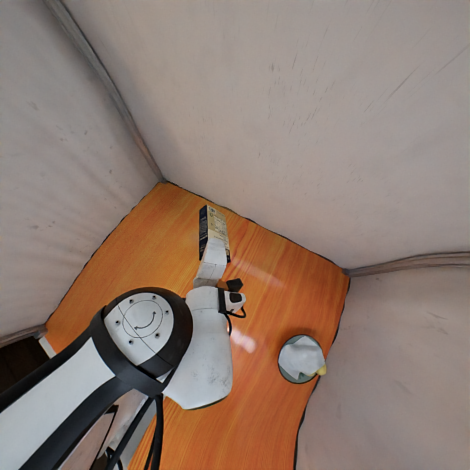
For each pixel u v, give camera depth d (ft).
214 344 0.566
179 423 1.269
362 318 1.453
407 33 0.405
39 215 1.217
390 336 1.016
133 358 0.275
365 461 0.860
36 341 3.448
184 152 1.800
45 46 0.881
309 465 1.067
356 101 0.553
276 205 1.774
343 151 0.834
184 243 2.317
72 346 0.253
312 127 0.833
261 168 1.406
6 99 0.851
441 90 0.446
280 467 1.141
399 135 0.562
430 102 0.465
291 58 0.543
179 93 1.050
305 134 0.903
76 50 0.958
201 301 0.738
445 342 0.772
